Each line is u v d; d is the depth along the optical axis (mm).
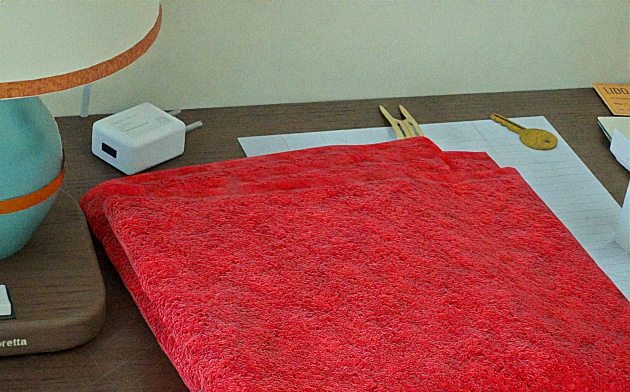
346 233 899
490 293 862
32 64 743
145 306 858
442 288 863
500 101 1119
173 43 1049
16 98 828
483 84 1134
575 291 886
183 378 816
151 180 958
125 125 995
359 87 1106
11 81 742
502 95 1127
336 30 1078
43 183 840
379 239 897
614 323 864
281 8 1058
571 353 827
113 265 910
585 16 1129
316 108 1085
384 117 1084
